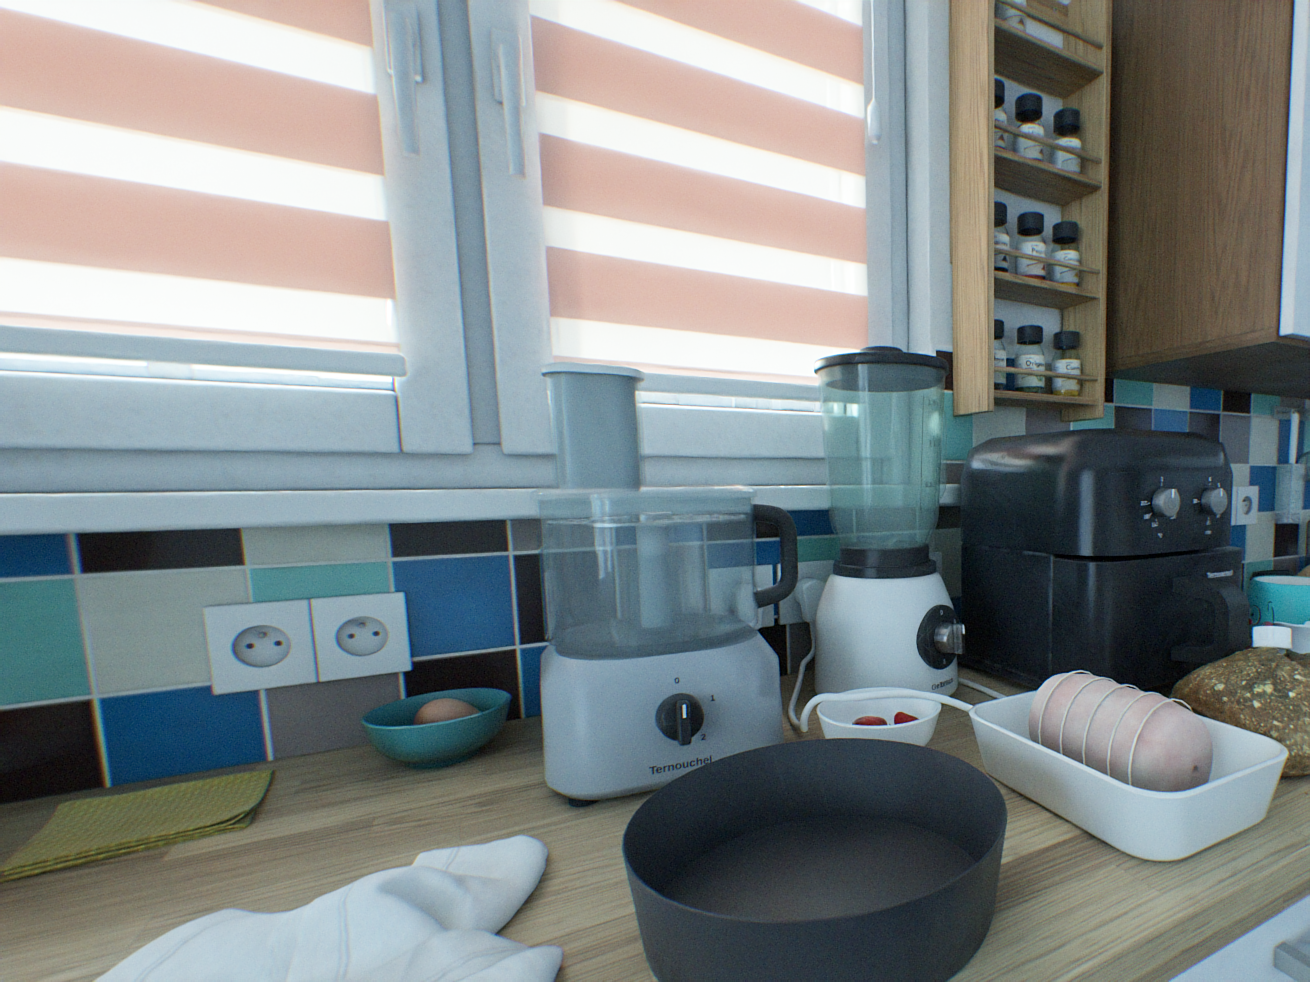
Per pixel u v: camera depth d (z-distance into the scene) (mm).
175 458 632
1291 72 856
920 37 961
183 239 593
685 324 821
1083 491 726
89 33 555
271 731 639
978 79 917
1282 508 1512
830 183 904
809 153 885
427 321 705
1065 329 1113
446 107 716
